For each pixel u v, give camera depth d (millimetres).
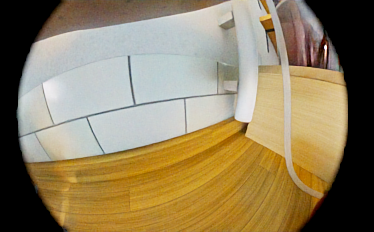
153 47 90
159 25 80
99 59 64
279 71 92
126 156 99
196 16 93
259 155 127
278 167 84
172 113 127
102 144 89
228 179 101
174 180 111
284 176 64
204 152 167
